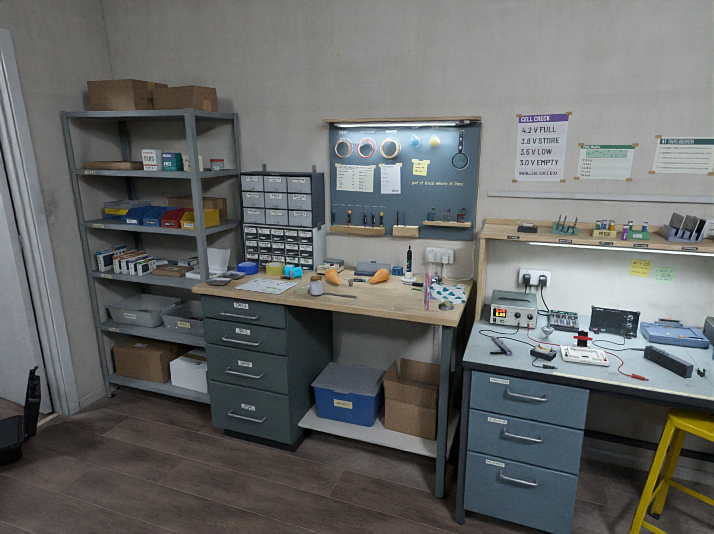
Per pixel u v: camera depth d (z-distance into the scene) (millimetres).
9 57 2266
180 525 1953
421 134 2250
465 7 2068
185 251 2960
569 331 1988
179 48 2617
